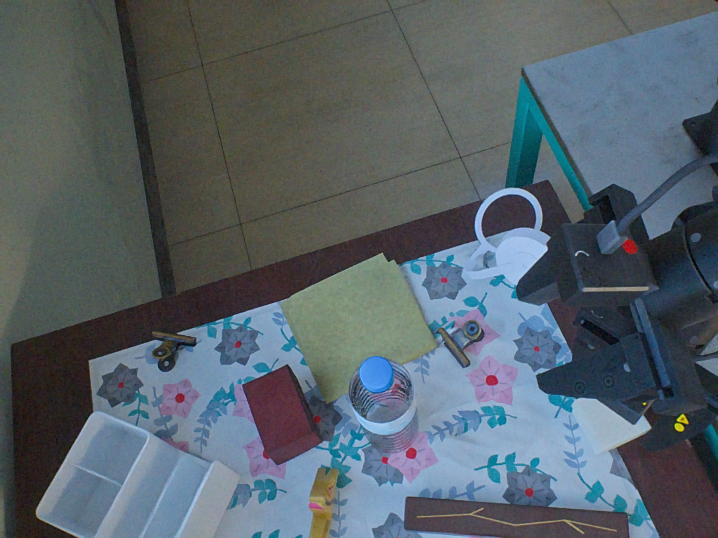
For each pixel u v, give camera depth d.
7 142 0.961
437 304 0.728
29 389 0.732
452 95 1.839
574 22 1.920
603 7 1.936
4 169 0.924
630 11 1.918
